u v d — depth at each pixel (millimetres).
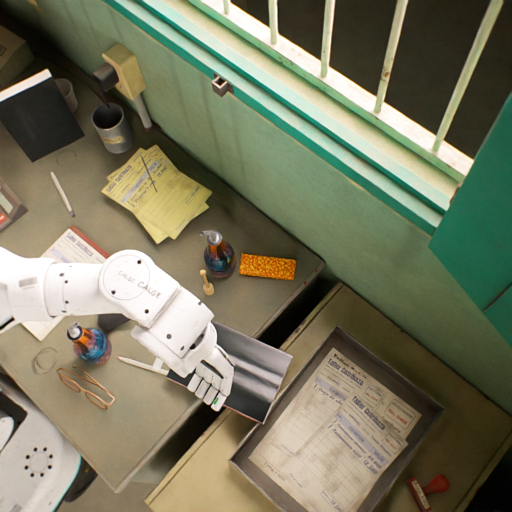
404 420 1094
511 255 611
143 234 1248
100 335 1085
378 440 1080
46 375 1136
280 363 1091
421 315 1055
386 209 858
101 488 1752
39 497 1405
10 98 1159
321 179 940
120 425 1088
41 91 1184
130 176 1275
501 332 720
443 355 1121
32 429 1460
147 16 988
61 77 1439
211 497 1065
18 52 1408
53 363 1145
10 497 1398
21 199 1303
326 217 1039
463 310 919
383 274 1042
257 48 983
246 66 913
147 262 773
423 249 866
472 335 962
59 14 1274
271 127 932
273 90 891
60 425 1095
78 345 1039
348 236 1030
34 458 1431
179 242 1234
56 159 1341
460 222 670
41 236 1261
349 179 872
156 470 1239
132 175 1275
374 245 980
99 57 1293
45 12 1335
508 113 501
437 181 859
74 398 1114
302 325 1185
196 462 1091
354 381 1127
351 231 1005
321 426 1096
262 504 1054
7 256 809
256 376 1080
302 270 1191
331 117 864
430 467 1062
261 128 962
